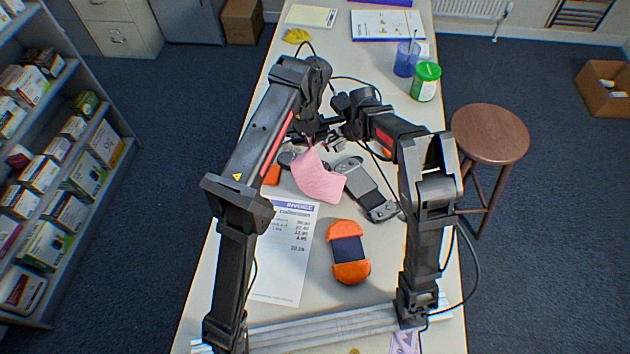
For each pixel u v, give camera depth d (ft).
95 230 6.480
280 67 1.848
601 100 7.671
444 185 1.698
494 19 8.936
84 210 6.181
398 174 1.794
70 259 5.810
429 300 2.223
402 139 1.704
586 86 8.169
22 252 5.105
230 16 8.937
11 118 4.648
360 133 2.534
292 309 2.694
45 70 5.156
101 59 9.400
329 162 3.475
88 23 8.573
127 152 7.102
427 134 1.720
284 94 1.820
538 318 5.539
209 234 3.056
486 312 5.609
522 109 8.128
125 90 8.678
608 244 6.220
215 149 7.571
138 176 7.201
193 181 7.113
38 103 5.015
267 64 4.332
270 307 2.704
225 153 7.506
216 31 9.054
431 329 2.597
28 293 5.176
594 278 5.879
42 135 5.972
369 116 2.277
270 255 2.938
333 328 2.514
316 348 2.537
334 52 4.446
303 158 2.734
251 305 2.714
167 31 9.219
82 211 6.136
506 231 6.401
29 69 4.899
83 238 6.186
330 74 2.219
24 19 4.569
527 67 8.971
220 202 1.878
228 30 9.270
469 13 8.891
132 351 5.348
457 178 1.708
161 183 7.096
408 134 1.811
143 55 9.264
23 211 4.944
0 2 4.417
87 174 6.195
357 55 4.407
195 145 7.642
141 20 8.562
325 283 2.804
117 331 5.513
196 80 8.837
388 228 3.066
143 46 9.007
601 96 7.674
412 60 4.208
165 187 7.040
